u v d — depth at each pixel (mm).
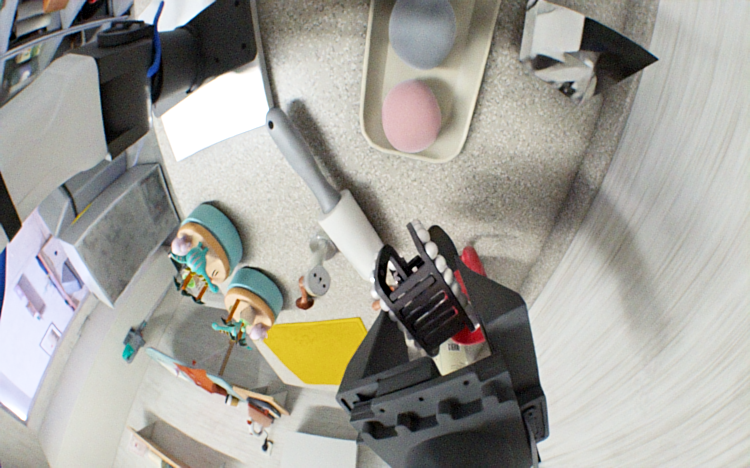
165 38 75
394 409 83
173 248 206
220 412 1059
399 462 91
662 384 109
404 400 80
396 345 146
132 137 72
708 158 64
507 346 88
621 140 173
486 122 216
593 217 231
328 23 151
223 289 379
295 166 206
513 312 82
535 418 97
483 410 71
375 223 297
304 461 922
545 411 94
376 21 145
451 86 190
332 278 361
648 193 143
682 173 97
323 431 1177
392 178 258
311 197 268
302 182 254
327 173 250
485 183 262
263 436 1059
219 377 907
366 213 287
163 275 1278
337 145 230
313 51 166
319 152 233
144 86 67
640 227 157
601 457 160
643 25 88
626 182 173
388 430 86
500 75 183
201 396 1074
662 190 124
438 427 77
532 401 92
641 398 130
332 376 631
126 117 61
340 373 613
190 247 237
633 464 114
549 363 301
